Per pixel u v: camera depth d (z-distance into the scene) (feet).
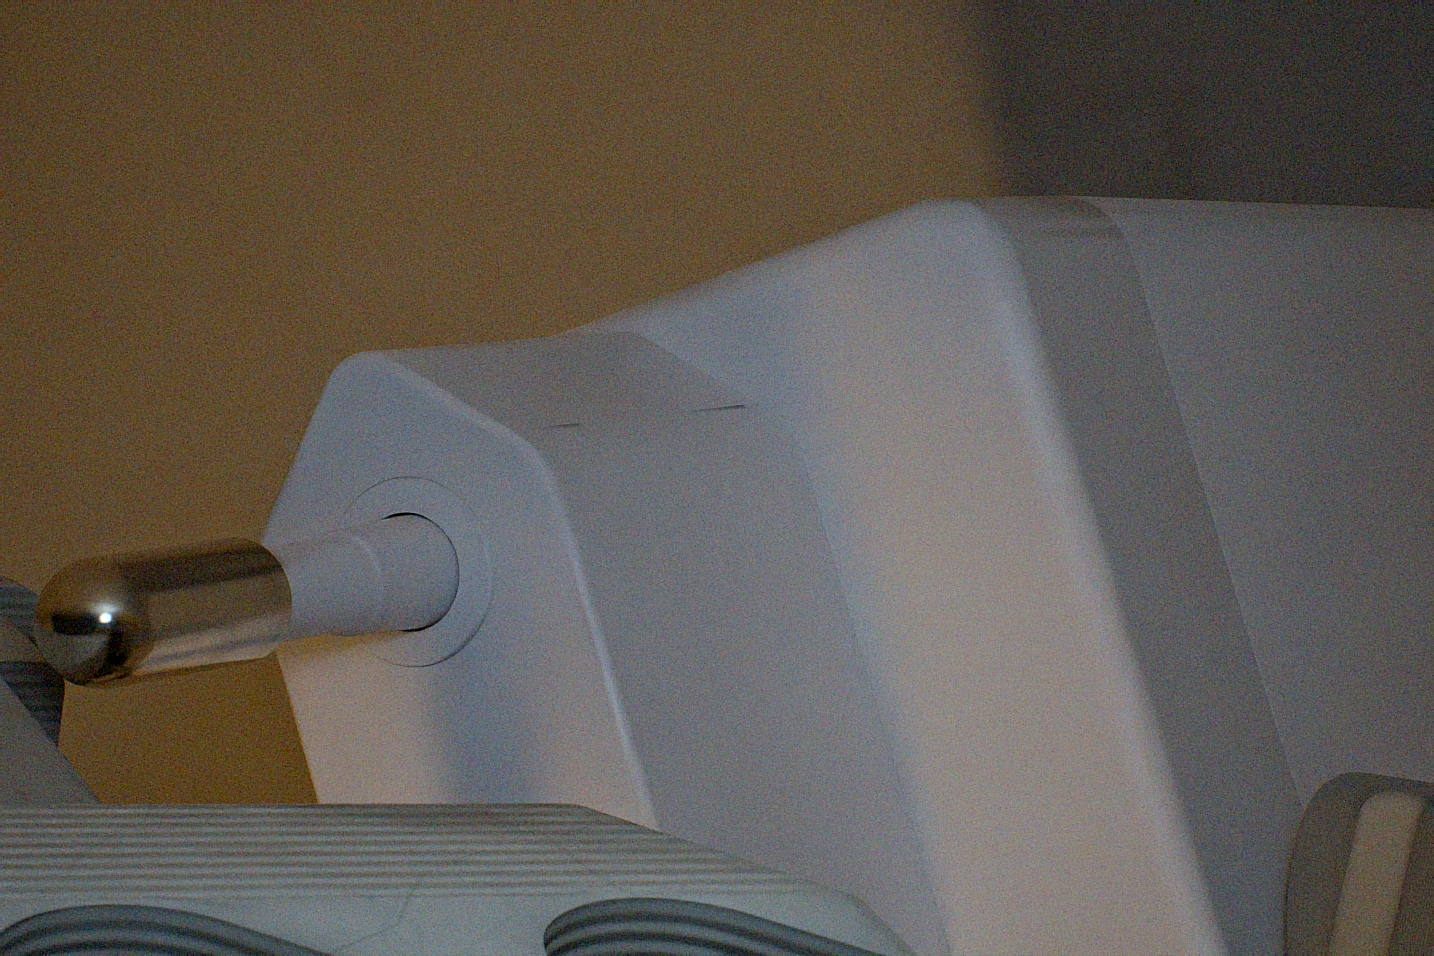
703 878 0.260
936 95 0.772
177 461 0.854
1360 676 0.549
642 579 0.463
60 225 0.865
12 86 0.869
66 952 0.237
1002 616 0.494
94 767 0.867
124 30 0.855
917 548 0.499
